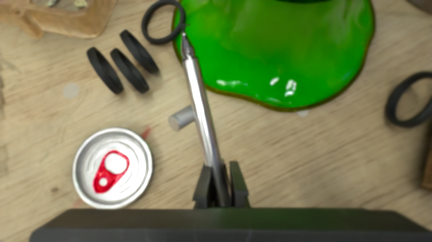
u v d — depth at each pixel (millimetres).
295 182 234
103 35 297
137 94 272
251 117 254
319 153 239
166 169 247
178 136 255
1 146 268
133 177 244
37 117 274
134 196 235
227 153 246
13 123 274
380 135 239
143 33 286
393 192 224
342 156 236
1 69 295
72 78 284
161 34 290
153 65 272
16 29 310
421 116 210
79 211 103
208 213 97
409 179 226
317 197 228
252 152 244
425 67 254
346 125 244
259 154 243
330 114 248
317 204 227
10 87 287
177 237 85
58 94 280
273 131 248
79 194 240
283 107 254
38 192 251
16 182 256
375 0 280
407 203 221
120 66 238
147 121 262
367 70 258
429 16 269
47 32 304
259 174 238
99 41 295
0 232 243
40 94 282
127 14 302
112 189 243
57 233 89
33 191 252
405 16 271
